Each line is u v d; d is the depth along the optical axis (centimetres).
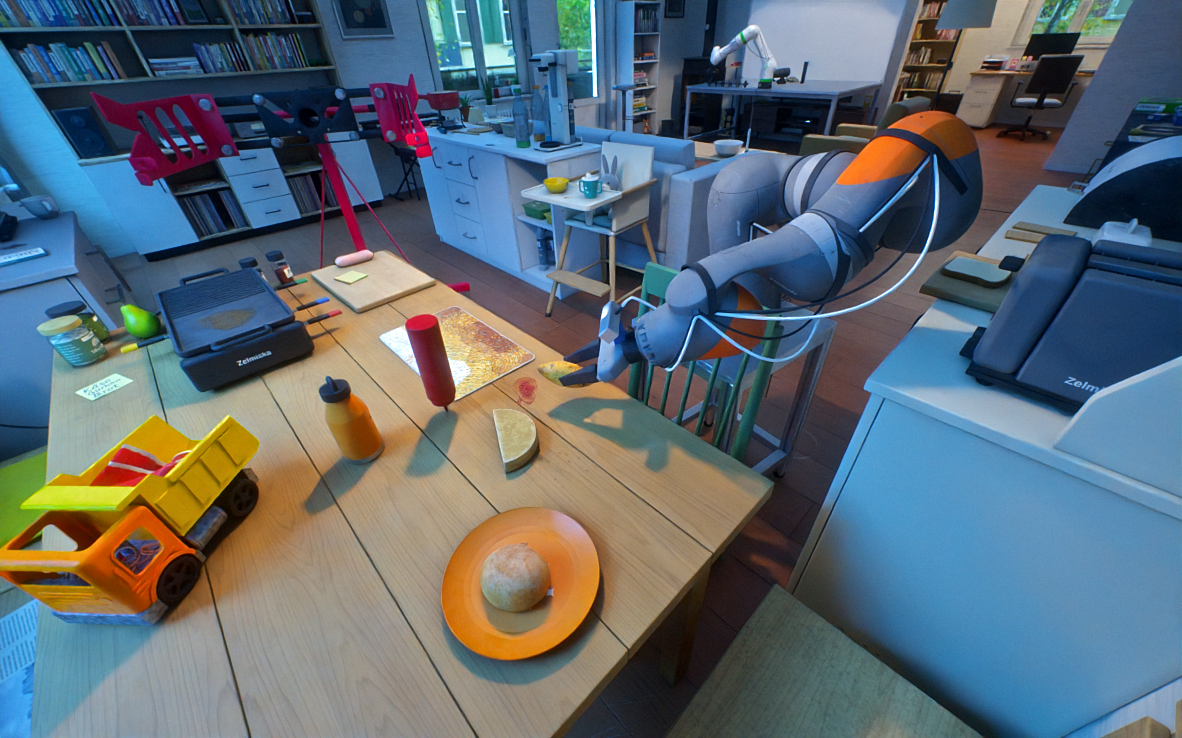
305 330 103.1
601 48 629.2
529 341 108.8
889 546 80.9
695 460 76.6
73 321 102.5
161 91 354.9
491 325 115.6
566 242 244.9
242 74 364.1
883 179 65.2
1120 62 431.2
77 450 83.8
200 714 49.5
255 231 404.6
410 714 48.9
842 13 522.8
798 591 104.5
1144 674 60.4
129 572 53.3
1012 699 76.5
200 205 371.6
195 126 178.6
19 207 214.7
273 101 194.2
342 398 71.5
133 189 337.2
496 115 515.7
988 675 77.8
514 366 100.0
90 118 316.1
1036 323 58.3
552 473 75.4
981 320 81.5
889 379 68.8
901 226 72.3
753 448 178.7
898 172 64.6
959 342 76.1
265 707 49.9
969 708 83.8
